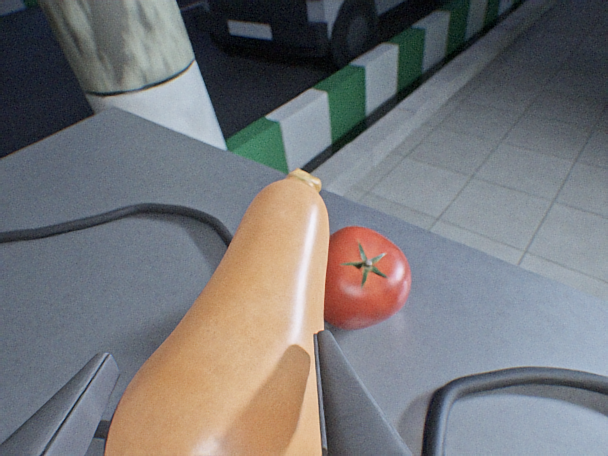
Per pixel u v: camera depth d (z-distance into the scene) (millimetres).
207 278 303
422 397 218
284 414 100
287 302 116
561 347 230
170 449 91
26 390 249
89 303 297
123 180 421
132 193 401
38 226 378
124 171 435
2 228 382
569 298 254
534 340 235
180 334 115
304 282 122
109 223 368
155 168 432
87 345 269
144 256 329
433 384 223
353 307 219
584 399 208
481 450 196
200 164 428
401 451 73
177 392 99
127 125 522
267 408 99
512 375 212
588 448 191
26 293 313
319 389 90
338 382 91
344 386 89
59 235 363
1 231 378
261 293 115
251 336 108
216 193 384
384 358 238
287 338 111
